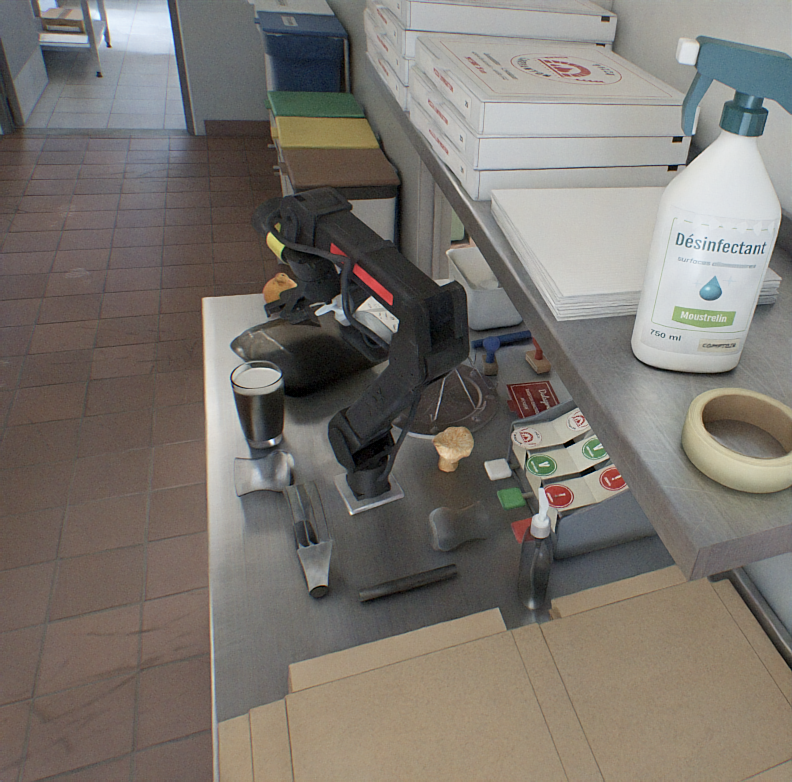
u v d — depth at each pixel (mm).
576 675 909
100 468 2284
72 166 4000
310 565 961
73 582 1949
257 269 3394
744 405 592
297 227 955
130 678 1762
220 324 1481
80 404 2501
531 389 1427
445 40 1044
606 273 724
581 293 682
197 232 3599
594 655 936
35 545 2024
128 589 1956
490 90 865
